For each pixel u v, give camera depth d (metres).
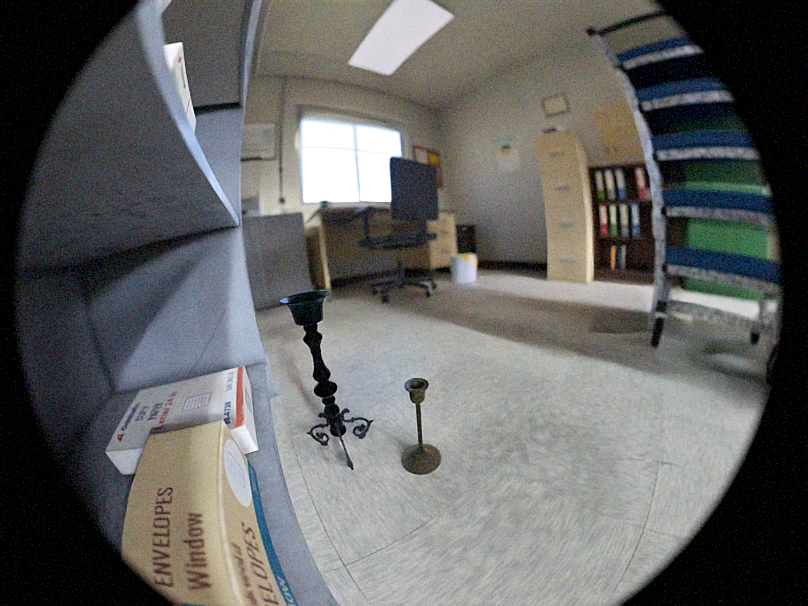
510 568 0.102
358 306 1.500
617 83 0.839
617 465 0.177
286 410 0.478
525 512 0.181
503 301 1.261
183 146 0.097
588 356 0.529
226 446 0.147
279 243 1.640
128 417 0.147
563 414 0.352
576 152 1.192
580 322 0.779
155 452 0.093
